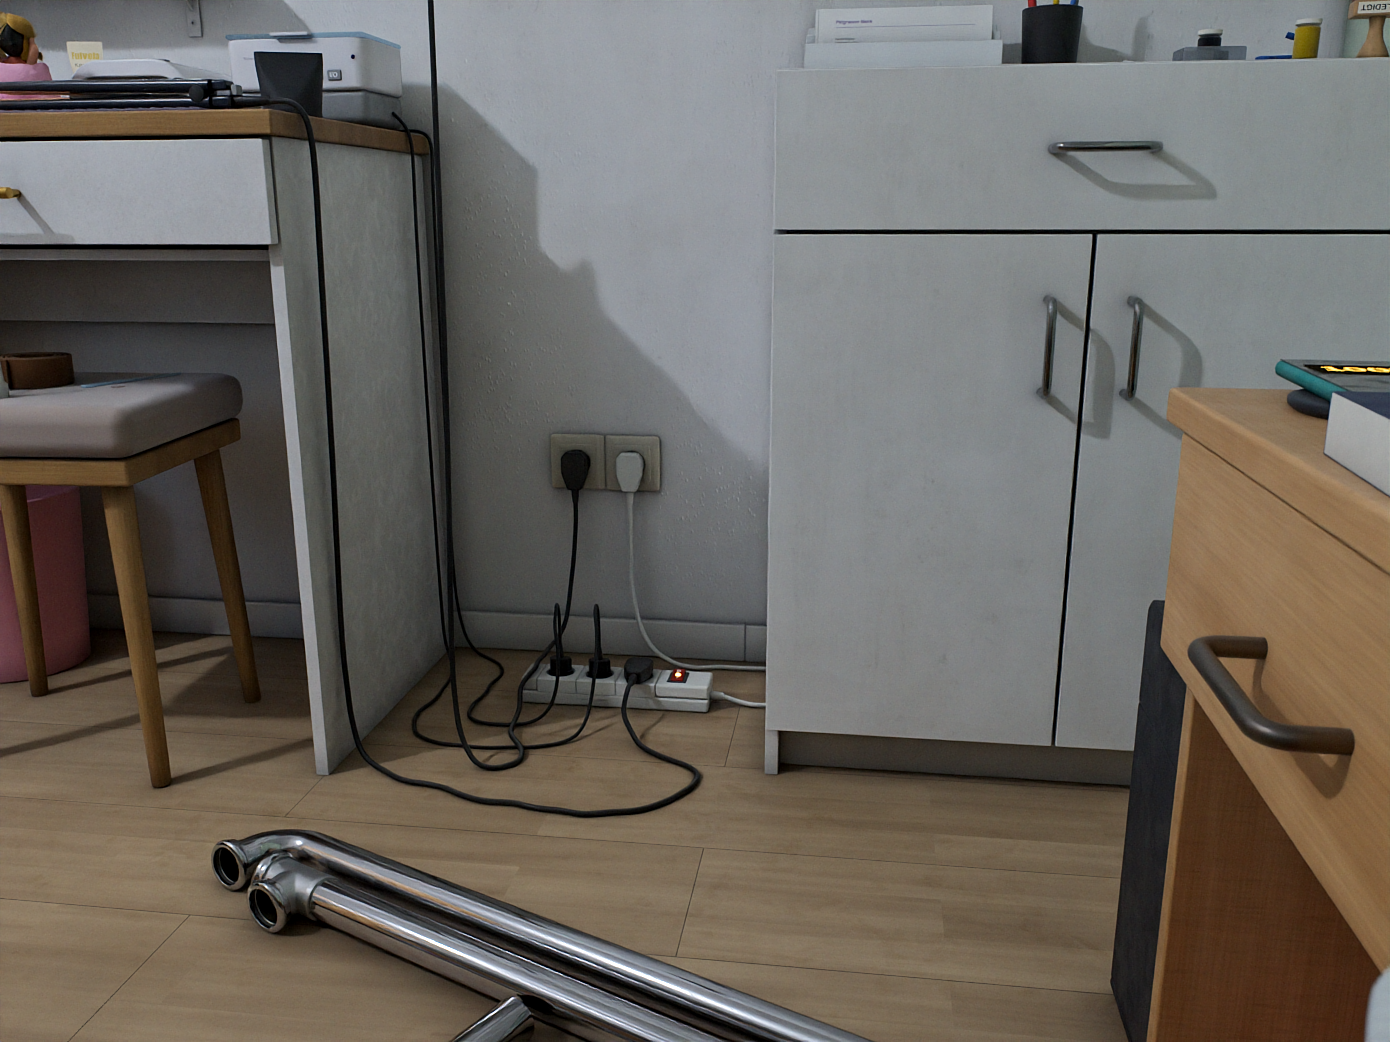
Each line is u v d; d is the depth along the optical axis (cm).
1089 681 131.4
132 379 144.9
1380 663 40.6
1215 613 59.2
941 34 143.9
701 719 157.3
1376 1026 14.5
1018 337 123.2
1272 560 51.4
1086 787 138.5
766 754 141.3
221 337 177.5
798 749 143.8
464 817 131.9
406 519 163.5
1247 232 119.7
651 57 158.5
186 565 188.1
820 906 114.9
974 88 117.7
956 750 140.9
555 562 178.9
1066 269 120.8
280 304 127.6
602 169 163.2
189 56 167.4
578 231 165.8
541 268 167.9
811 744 143.4
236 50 148.5
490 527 179.0
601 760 145.6
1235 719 44.9
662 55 158.3
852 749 142.8
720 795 136.8
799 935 110.3
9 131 125.0
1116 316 121.3
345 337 142.2
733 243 163.2
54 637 171.9
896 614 132.7
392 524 158.6
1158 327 121.0
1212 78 114.5
